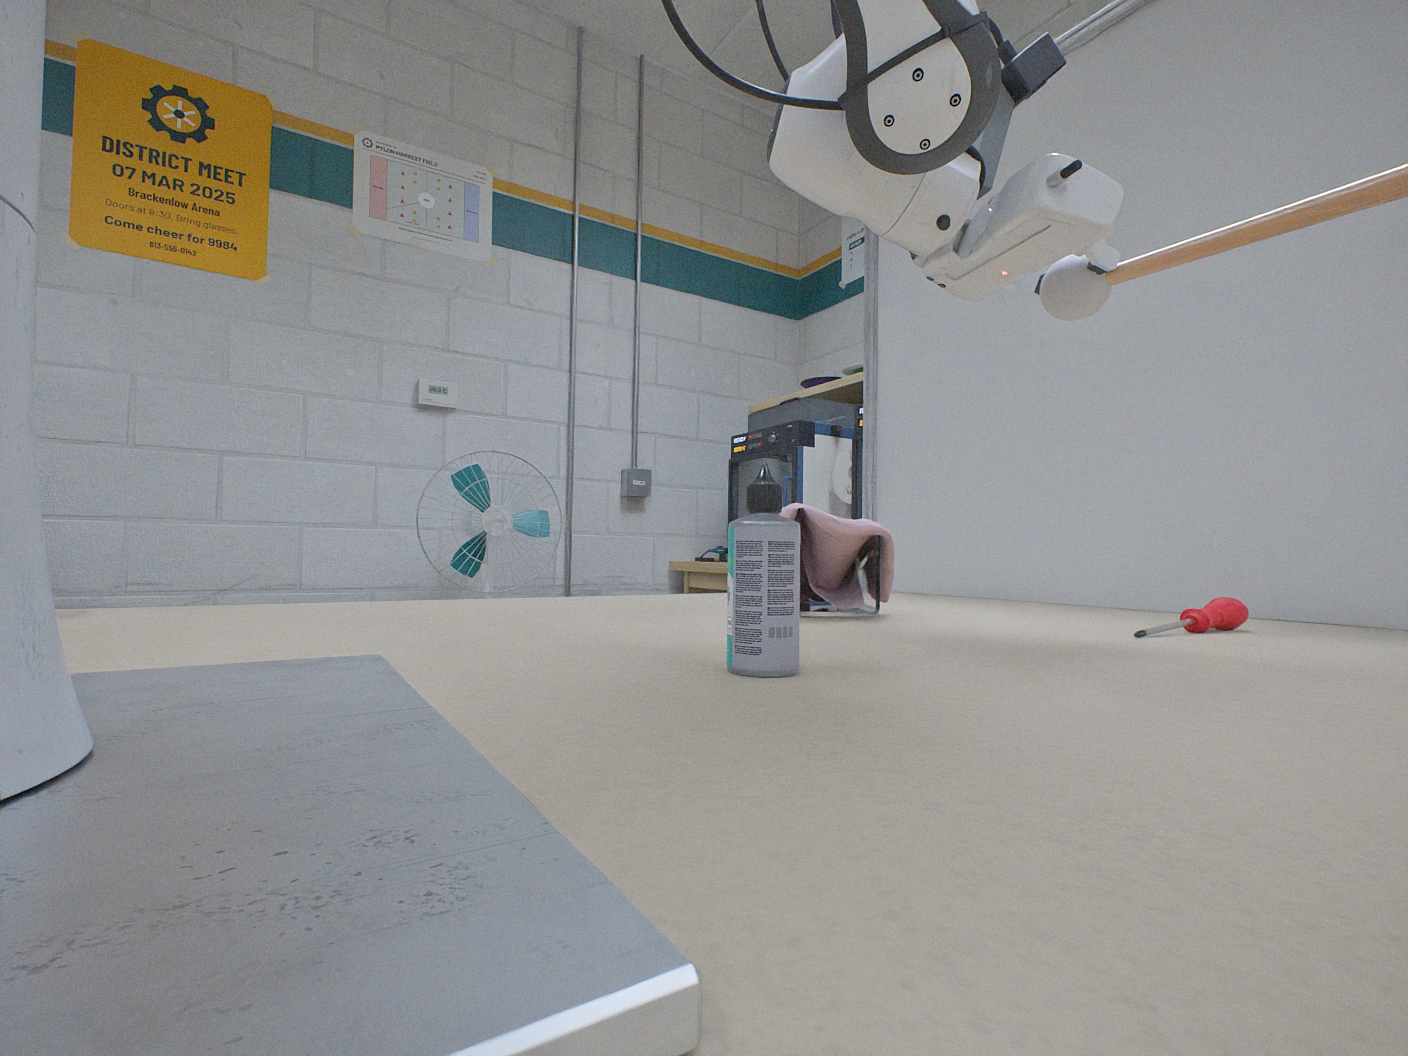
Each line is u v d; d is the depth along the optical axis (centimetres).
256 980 9.0
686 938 12.2
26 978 9.1
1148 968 11.6
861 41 43.8
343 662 33.7
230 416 196.8
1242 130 85.9
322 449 208.7
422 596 222.6
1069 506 102.3
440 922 10.4
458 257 231.5
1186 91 91.3
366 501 214.7
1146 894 14.1
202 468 193.1
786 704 31.2
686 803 18.7
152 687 27.3
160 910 10.7
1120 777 21.6
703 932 12.4
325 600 208.1
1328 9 79.4
